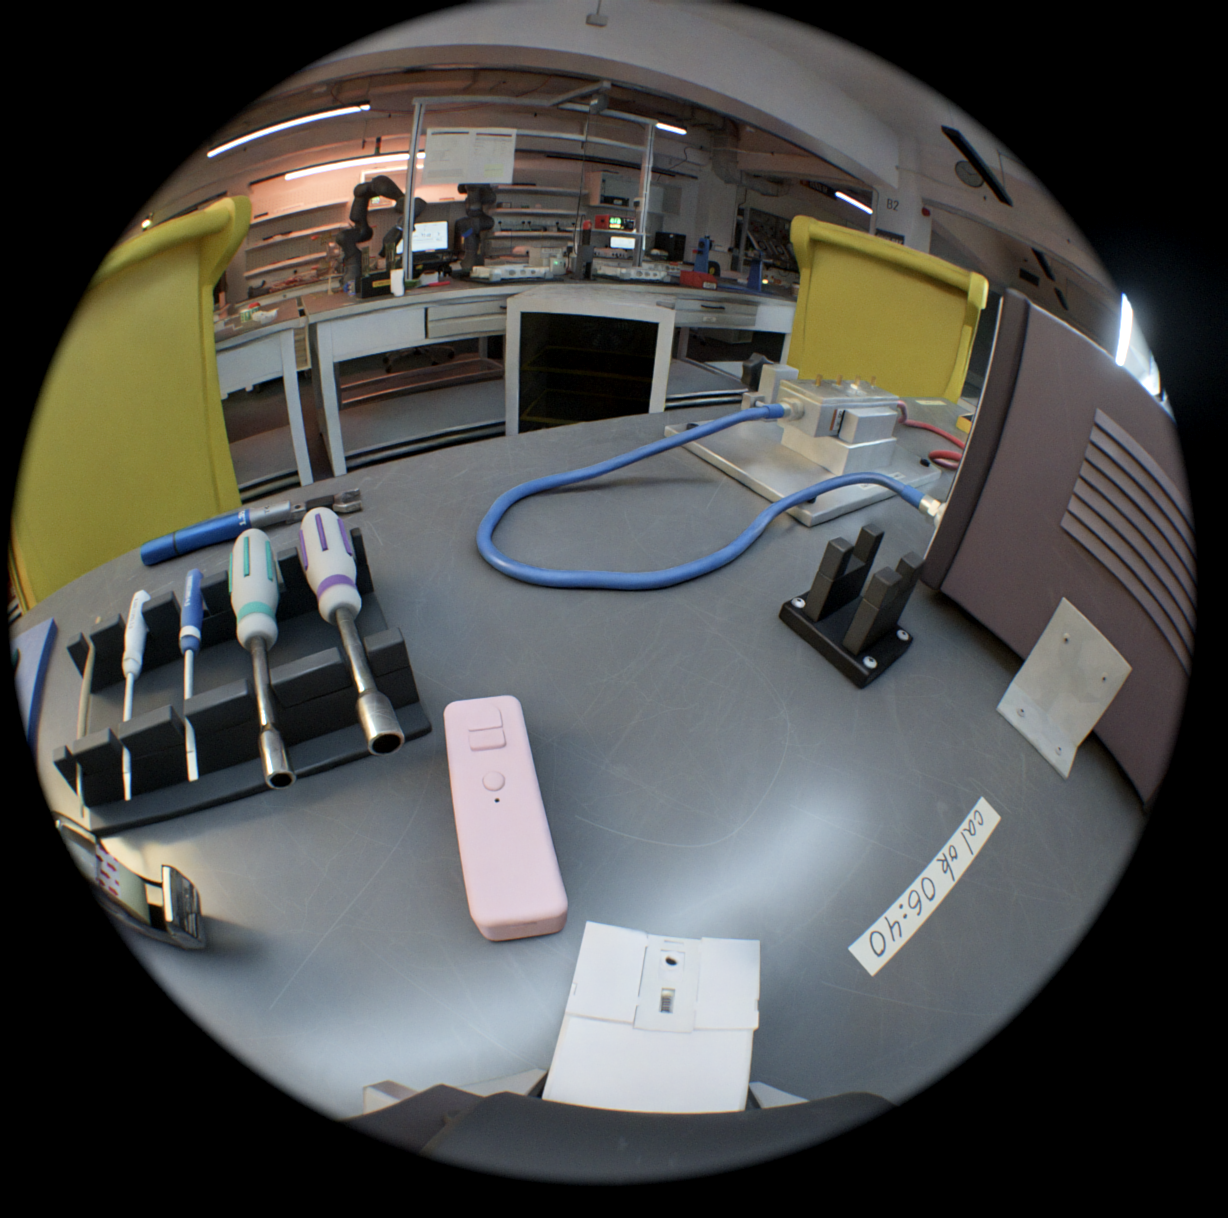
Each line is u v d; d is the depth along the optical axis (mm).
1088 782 190
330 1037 101
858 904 163
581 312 1324
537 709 239
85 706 146
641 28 1394
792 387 433
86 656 171
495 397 2556
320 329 1409
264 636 199
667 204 5028
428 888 164
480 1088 70
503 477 417
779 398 450
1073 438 186
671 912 165
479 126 3381
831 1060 105
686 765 220
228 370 1279
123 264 387
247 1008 95
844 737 234
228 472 1092
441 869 171
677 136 4392
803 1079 100
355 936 141
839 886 171
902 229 3344
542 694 246
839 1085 92
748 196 5570
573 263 2339
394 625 273
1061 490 205
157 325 668
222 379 1281
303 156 2709
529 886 146
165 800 154
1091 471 179
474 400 2508
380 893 158
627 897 170
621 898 169
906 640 276
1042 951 109
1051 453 204
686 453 484
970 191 2453
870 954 143
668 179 4841
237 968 110
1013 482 236
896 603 258
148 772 149
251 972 111
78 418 505
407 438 2107
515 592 304
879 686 262
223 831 159
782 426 504
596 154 4305
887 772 216
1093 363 151
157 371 732
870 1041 108
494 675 253
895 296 1552
